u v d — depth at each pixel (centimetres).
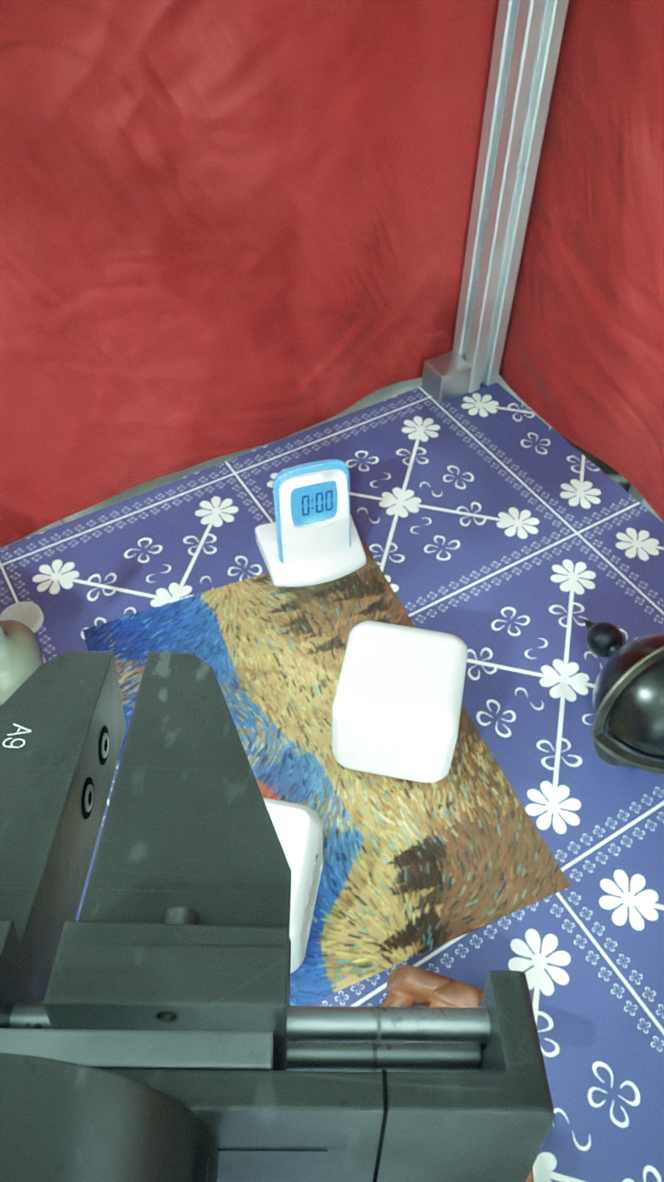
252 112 62.2
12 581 74.8
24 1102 9.6
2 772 15.6
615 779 62.1
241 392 80.6
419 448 86.0
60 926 14.9
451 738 55.7
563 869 57.8
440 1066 13.1
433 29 66.3
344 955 54.1
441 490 82.0
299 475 67.7
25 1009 12.5
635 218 67.9
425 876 57.4
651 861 58.1
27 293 63.2
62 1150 9.4
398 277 82.6
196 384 77.6
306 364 82.1
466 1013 12.6
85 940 12.2
